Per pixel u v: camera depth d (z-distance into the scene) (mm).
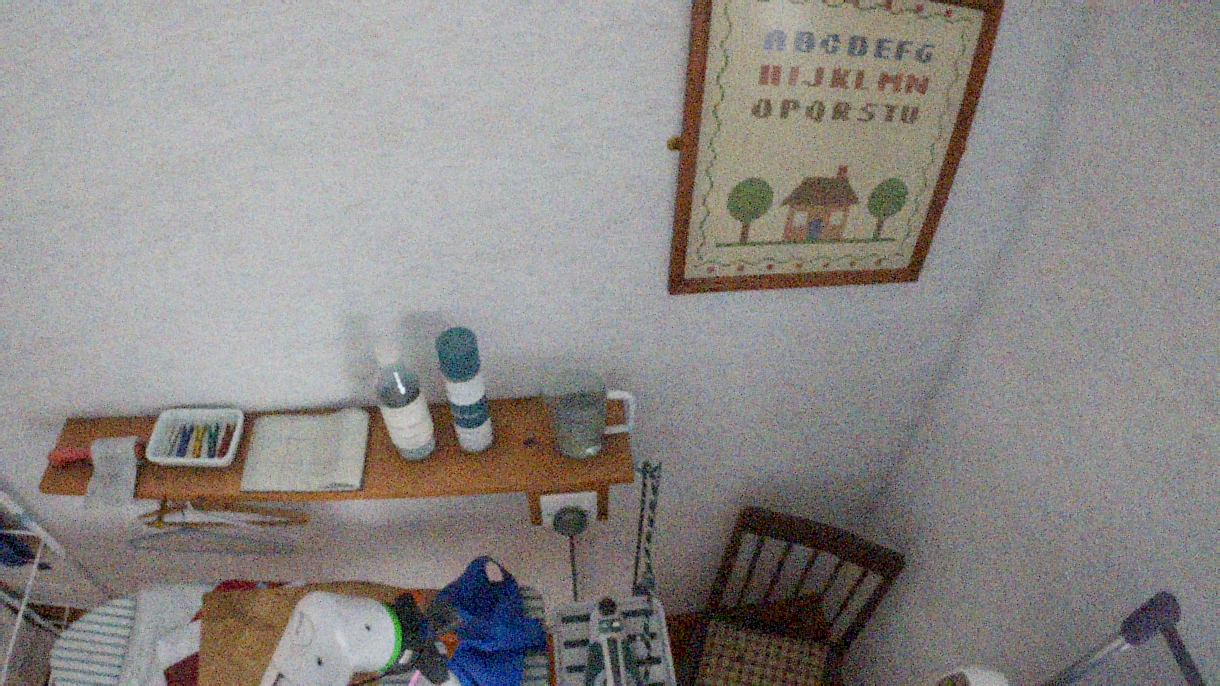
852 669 1603
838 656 1443
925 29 697
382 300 900
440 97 708
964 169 857
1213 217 538
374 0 615
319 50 642
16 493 1132
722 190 837
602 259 900
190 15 574
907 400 1224
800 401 1177
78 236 730
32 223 695
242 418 978
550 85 717
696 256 908
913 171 845
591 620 1069
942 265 984
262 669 986
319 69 658
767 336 1046
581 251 887
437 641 932
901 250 943
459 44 668
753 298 985
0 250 709
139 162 681
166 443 944
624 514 1373
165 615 1029
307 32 624
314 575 1448
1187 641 561
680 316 992
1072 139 772
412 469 963
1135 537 675
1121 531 704
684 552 1535
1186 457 594
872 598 1303
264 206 766
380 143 736
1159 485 638
